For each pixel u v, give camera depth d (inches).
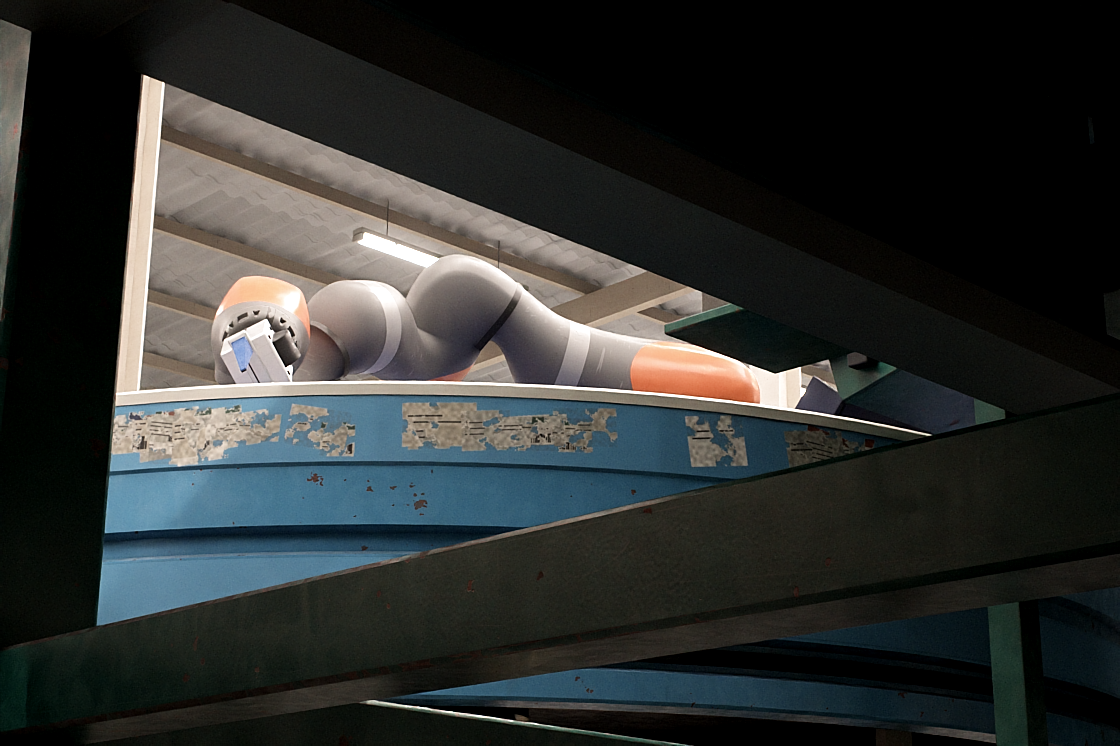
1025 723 77.22
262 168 487.56
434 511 77.93
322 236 535.81
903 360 67.30
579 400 80.99
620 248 57.37
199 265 554.58
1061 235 77.26
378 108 48.39
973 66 75.08
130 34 44.49
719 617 26.47
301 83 47.09
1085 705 90.56
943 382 69.68
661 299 546.20
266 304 97.40
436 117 48.86
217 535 78.90
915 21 72.57
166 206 516.20
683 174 54.05
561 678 76.29
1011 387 70.19
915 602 25.22
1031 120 77.59
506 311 111.42
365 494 78.18
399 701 76.31
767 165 63.36
